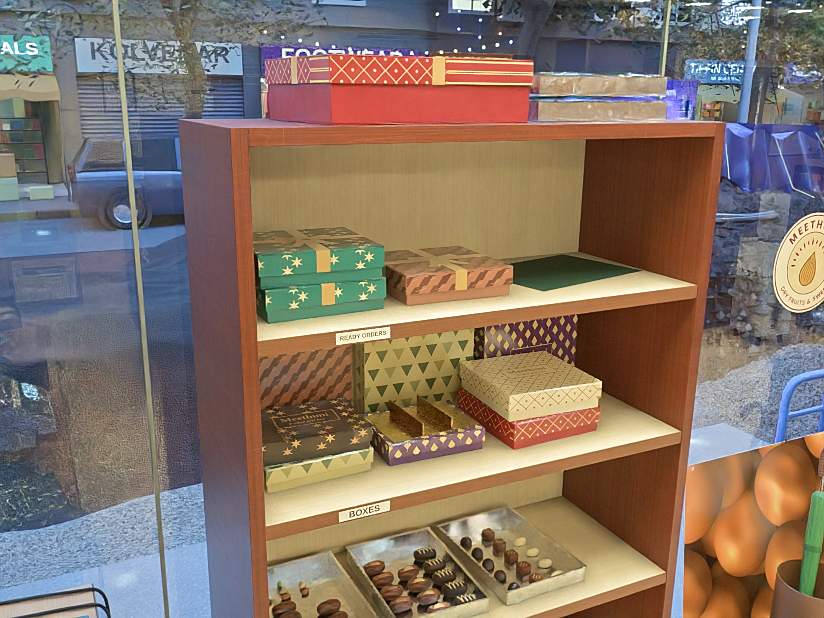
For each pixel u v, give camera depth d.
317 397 1.528
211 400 1.369
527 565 1.636
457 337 1.631
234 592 1.368
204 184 1.224
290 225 1.488
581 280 1.516
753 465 2.356
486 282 1.373
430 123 1.224
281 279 1.217
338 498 1.299
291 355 1.481
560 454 1.464
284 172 1.458
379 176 1.543
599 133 1.302
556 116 1.370
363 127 1.121
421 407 1.549
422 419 1.500
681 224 1.508
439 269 1.353
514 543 1.739
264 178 1.445
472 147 1.617
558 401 1.500
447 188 1.615
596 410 1.551
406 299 1.325
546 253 1.764
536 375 1.560
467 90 1.243
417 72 1.189
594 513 1.854
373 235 1.568
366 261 1.261
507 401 1.463
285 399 1.497
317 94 1.173
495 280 1.379
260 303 1.229
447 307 1.320
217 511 1.434
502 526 1.817
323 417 1.400
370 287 1.282
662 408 1.609
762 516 2.406
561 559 1.681
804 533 2.503
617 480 1.764
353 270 1.259
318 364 1.512
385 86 1.172
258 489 1.188
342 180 1.511
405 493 1.316
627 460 1.726
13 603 1.443
